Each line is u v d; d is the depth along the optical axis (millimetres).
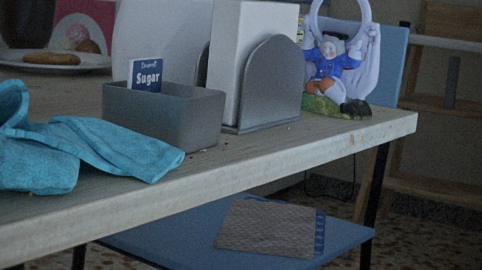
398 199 2965
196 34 729
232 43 615
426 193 2235
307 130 671
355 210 2390
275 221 1269
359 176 3047
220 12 618
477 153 2768
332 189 3120
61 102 695
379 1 2909
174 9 719
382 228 2750
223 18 617
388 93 1269
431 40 2063
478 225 2795
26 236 358
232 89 621
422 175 2770
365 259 1310
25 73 871
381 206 3009
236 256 1089
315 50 778
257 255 1101
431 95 2612
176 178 463
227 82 622
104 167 438
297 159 601
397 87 1260
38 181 377
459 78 2772
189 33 725
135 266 2155
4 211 363
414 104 2336
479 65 2724
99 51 2836
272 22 660
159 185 447
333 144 658
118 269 2117
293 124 695
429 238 2672
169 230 1176
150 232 1156
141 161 459
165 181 454
